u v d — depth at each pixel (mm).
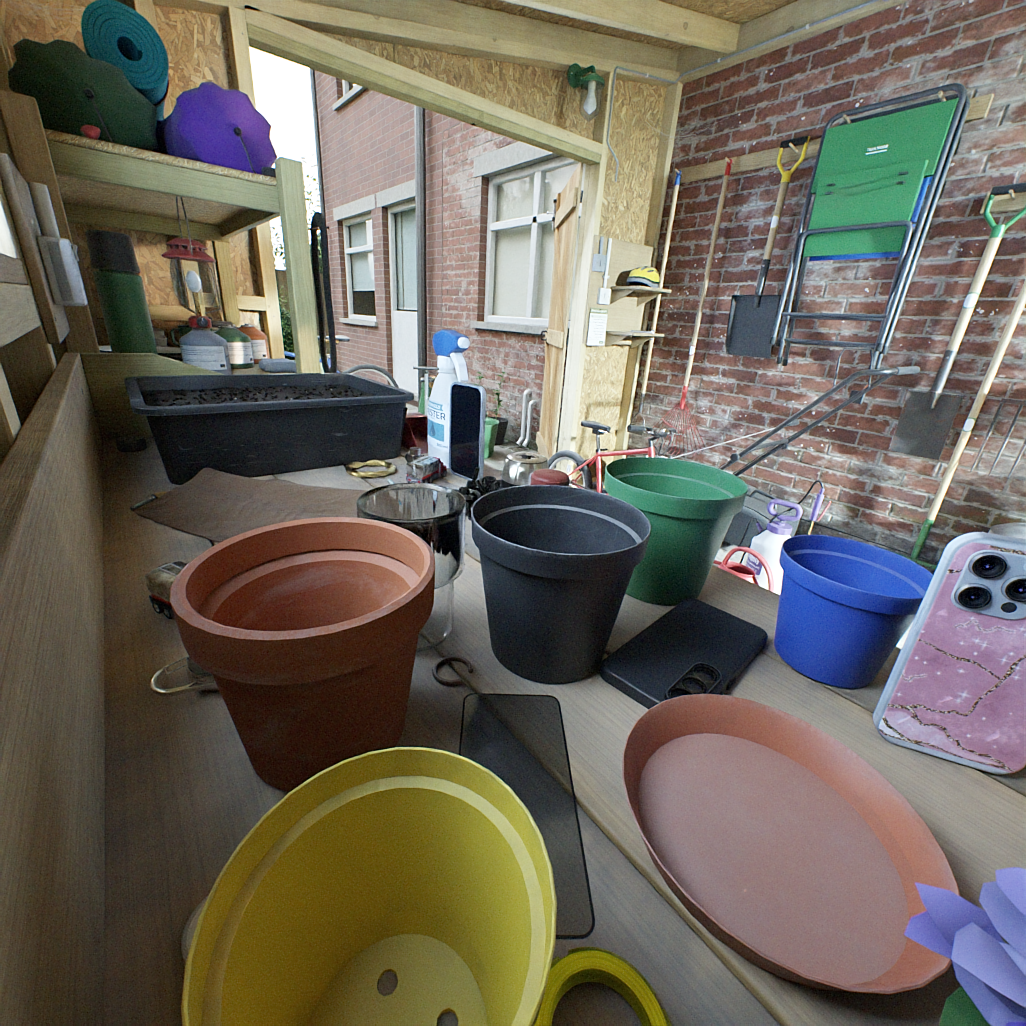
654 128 2815
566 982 188
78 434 513
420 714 318
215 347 1048
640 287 2727
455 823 187
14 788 142
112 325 951
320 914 180
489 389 4722
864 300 2271
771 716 309
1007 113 1835
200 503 600
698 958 204
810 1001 194
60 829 173
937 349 2103
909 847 242
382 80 1838
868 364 2302
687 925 215
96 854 212
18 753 150
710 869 236
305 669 210
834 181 2114
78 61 858
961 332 1977
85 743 237
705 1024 185
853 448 2412
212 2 1497
